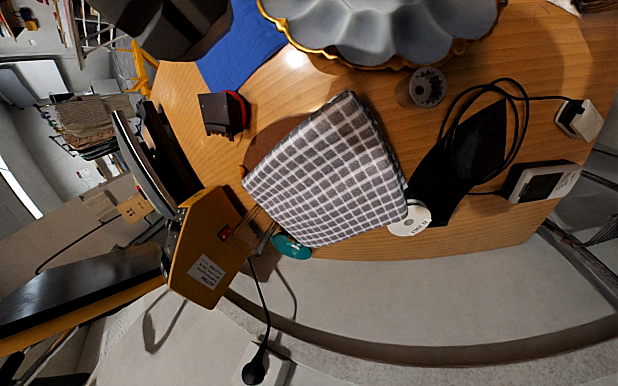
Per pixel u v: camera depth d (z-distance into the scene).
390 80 0.099
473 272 0.141
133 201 0.606
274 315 0.227
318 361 0.122
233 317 0.214
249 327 0.191
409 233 0.174
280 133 0.171
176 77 0.159
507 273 0.097
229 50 0.118
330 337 0.165
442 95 0.064
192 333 0.189
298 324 0.201
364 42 0.080
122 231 0.782
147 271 0.161
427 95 0.078
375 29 0.069
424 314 0.138
